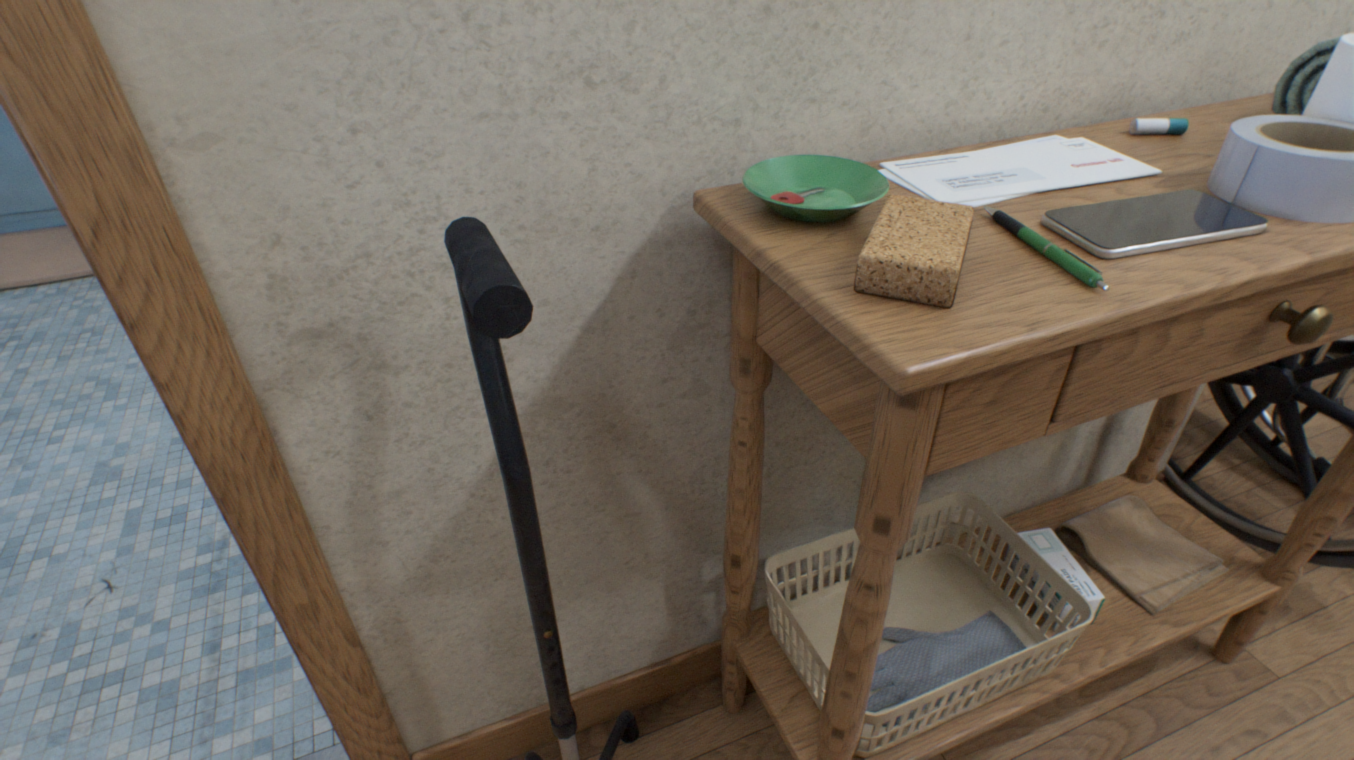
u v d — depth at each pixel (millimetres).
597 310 700
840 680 673
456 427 709
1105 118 823
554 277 665
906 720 798
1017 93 756
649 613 982
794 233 576
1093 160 689
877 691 894
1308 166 568
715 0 589
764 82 642
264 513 662
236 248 550
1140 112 839
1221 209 585
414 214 587
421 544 769
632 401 776
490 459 745
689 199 675
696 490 888
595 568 893
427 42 526
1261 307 600
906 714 786
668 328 744
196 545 1334
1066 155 701
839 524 1042
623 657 1012
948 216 529
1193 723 1054
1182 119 750
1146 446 1153
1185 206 590
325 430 657
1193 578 1019
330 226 567
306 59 504
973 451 552
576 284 677
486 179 594
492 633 884
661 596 972
